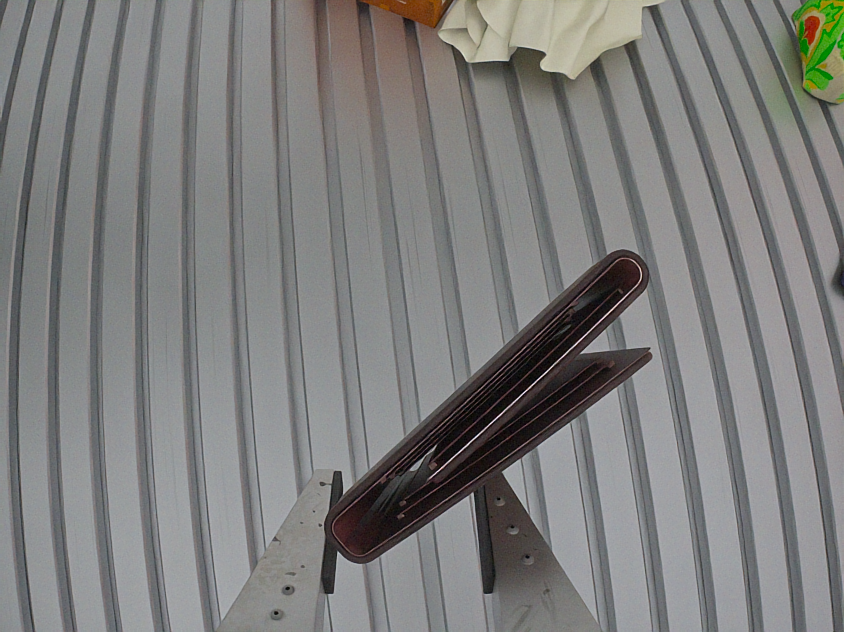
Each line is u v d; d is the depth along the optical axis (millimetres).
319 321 368
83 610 319
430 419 131
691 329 373
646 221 390
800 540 340
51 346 365
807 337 373
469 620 327
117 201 385
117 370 357
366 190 390
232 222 393
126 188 388
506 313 385
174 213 384
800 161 407
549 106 410
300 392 369
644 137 406
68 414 349
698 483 350
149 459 356
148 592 325
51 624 316
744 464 352
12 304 369
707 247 387
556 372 123
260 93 407
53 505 337
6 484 336
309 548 133
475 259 380
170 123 401
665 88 418
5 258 374
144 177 403
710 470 351
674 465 351
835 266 387
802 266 386
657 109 413
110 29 423
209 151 395
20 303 378
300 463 359
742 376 366
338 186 404
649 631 326
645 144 405
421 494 144
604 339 370
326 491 148
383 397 358
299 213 385
